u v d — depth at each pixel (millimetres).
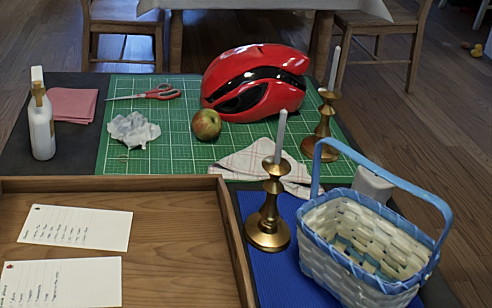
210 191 942
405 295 658
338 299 713
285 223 856
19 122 1172
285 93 1146
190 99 1273
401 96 2622
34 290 736
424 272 635
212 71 1206
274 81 1143
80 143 1096
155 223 865
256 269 781
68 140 1106
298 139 1112
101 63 2966
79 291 735
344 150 716
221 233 844
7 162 1032
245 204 916
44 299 722
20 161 1035
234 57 1189
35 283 747
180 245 819
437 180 1994
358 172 903
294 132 1138
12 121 2377
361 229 790
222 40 3299
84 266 777
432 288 752
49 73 1405
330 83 1003
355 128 2340
